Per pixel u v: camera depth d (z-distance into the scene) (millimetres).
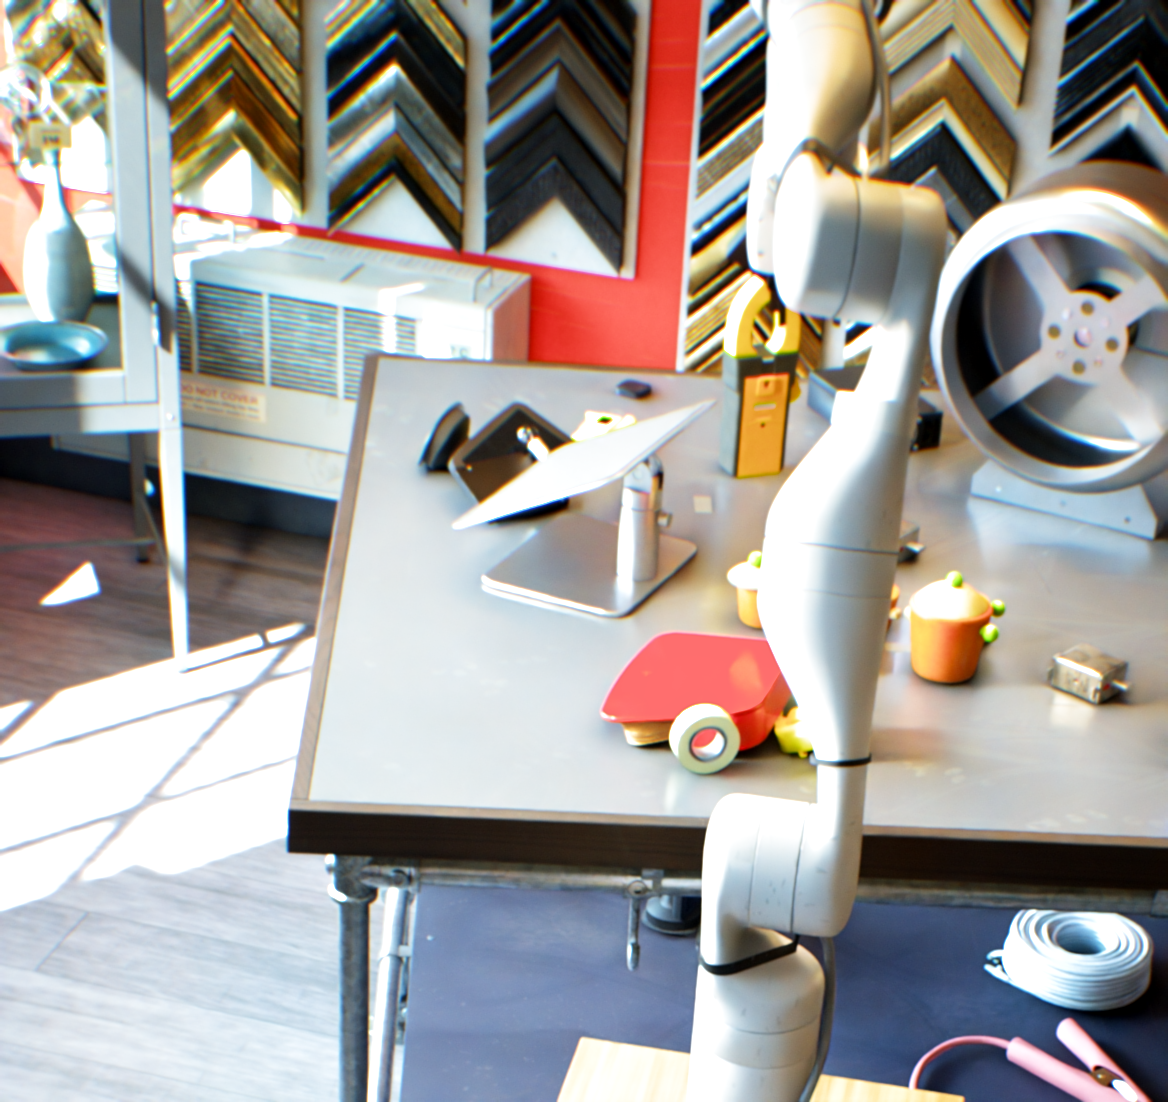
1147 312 2680
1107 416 2753
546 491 2470
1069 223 2563
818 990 1951
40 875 3682
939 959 3198
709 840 1885
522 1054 2964
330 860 2270
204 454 4423
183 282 4278
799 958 1965
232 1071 3340
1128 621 2594
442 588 2530
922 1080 2985
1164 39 3867
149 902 3648
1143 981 3140
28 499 4700
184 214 4319
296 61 4200
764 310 4227
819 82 1865
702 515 2721
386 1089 2925
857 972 3159
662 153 4169
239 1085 3317
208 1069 3340
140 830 3803
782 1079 1968
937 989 3143
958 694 2434
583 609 2511
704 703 2293
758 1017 1931
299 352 4283
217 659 4256
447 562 2579
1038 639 2544
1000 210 2606
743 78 4049
